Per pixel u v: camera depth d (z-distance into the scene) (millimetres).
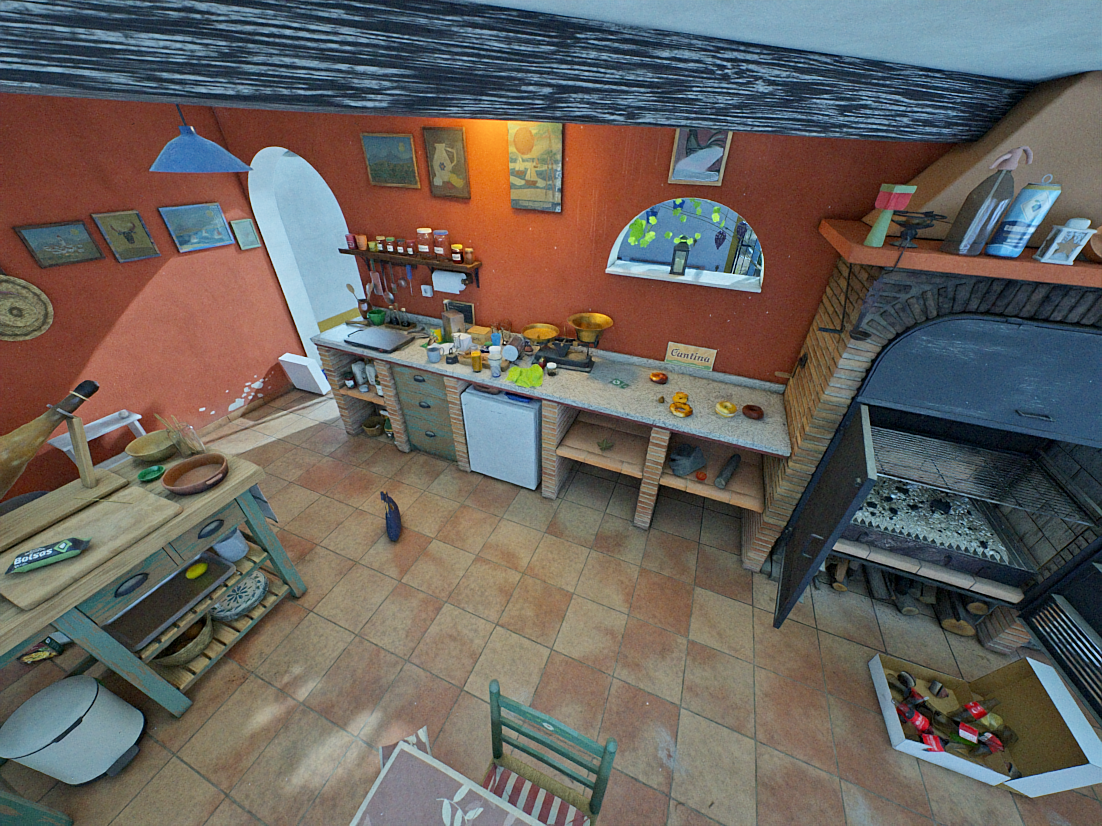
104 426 2628
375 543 2499
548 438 2537
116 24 659
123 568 1395
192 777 1568
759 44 1037
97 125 2422
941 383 1504
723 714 1788
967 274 1259
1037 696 1657
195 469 1742
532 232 2488
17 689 1801
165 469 1751
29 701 1455
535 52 878
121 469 1743
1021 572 1833
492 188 2439
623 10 820
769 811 1529
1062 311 1290
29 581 1271
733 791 1574
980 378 1450
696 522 2706
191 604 1678
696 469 2408
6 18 620
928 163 1683
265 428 3456
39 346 2405
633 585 2303
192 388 3192
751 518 2441
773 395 2382
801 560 1697
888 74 1218
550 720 1052
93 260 2520
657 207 6046
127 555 1397
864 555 2053
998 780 1584
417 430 3082
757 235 2046
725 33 958
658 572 2379
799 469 1935
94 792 1527
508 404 2554
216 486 1672
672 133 1960
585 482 3001
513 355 2558
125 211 2602
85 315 2553
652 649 2011
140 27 669
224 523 1715
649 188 2120
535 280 2651
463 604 2182
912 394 1560
